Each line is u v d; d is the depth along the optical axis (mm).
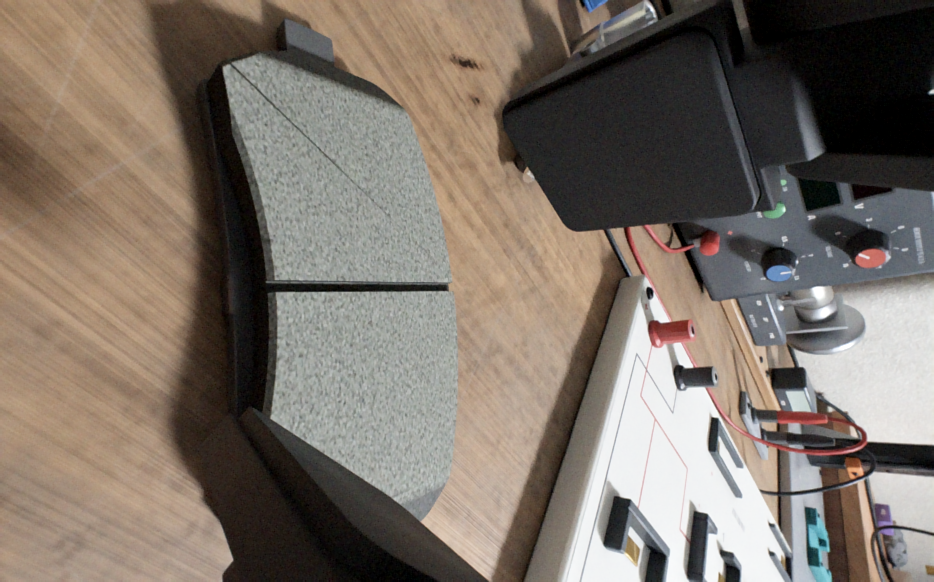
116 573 80
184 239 97
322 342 100
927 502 811
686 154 65
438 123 165
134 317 88
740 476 323
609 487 183
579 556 159
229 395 97
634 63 59
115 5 95
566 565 154
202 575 90
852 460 527
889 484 820
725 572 267
